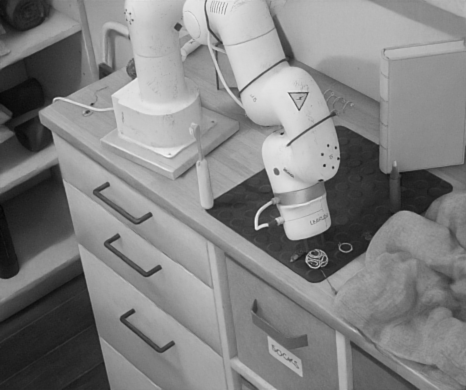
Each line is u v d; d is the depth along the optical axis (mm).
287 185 1760
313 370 1916
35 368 3040
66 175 2309
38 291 3231
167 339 2300
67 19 2917
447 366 1591
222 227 1917
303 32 2241
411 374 1644
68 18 2920
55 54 3092
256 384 2081
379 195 1939
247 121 2145
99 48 2842
